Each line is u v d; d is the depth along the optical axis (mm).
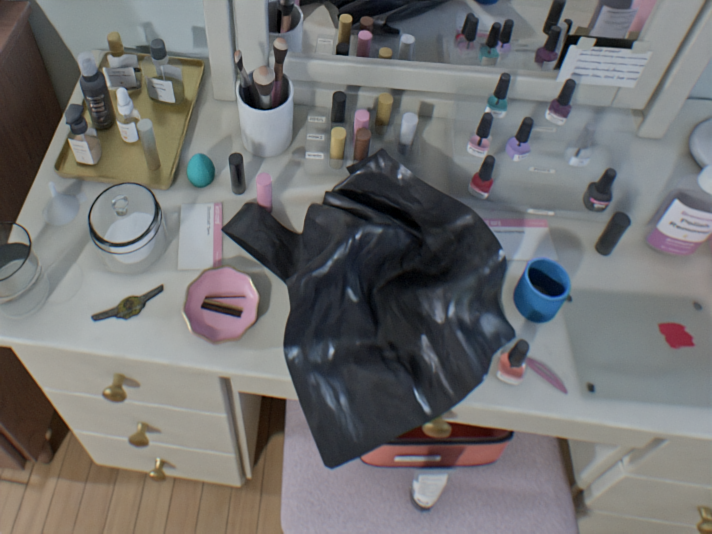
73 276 825
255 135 910
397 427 705
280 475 1300
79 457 1333
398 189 849
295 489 917
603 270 809
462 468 924
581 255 824
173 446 1043
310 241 824
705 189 736
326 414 702
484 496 900
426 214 834
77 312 792
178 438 1004
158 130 979
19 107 1075
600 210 851
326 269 724
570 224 855
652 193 883
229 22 908
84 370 850
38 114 1146
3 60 983
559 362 735
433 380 723
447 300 725
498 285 766
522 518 882
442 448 866
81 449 1343
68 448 1345
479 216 805
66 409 982
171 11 1045
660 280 798
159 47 937
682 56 837
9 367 1103
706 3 789
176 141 964
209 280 804
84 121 892
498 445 862
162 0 1032
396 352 744
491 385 721
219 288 803
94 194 909
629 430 693
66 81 1204
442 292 733
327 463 696
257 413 1210
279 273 816
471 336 729
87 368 843
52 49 1148
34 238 864
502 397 712
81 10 1072
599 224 853
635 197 880
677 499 873
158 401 895
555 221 858
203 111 1008
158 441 1031
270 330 770
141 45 1109
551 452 938
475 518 883
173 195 904
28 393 1184
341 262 734
